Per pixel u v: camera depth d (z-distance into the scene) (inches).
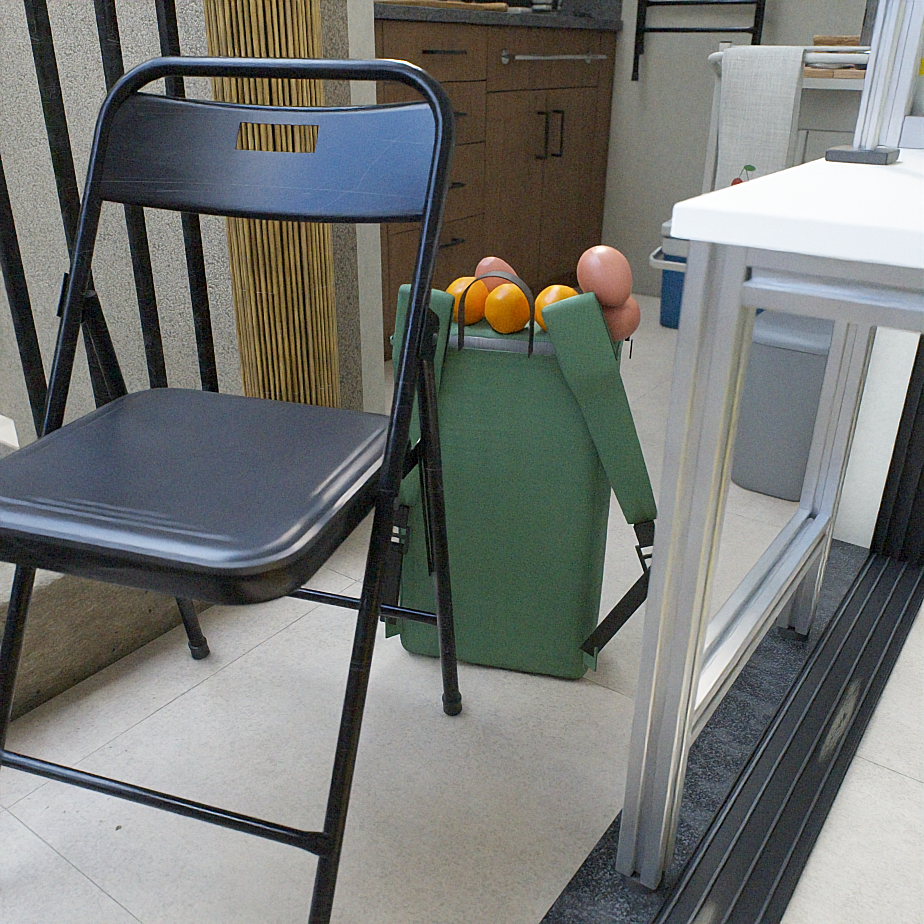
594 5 117.38
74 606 47.66
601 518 45.66
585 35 111.35
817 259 24.30
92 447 35.02
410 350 33.14
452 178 96.78
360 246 58.66
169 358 70.72
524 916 36.16
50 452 34.26
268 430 36.94
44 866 38.11
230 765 43.58
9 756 35.68
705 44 111.85
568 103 112.19
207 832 39.85
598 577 47.52
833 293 24.63
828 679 49.72
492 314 41.89
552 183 113.98
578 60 111.51
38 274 77.71
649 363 100.38
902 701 48.43
